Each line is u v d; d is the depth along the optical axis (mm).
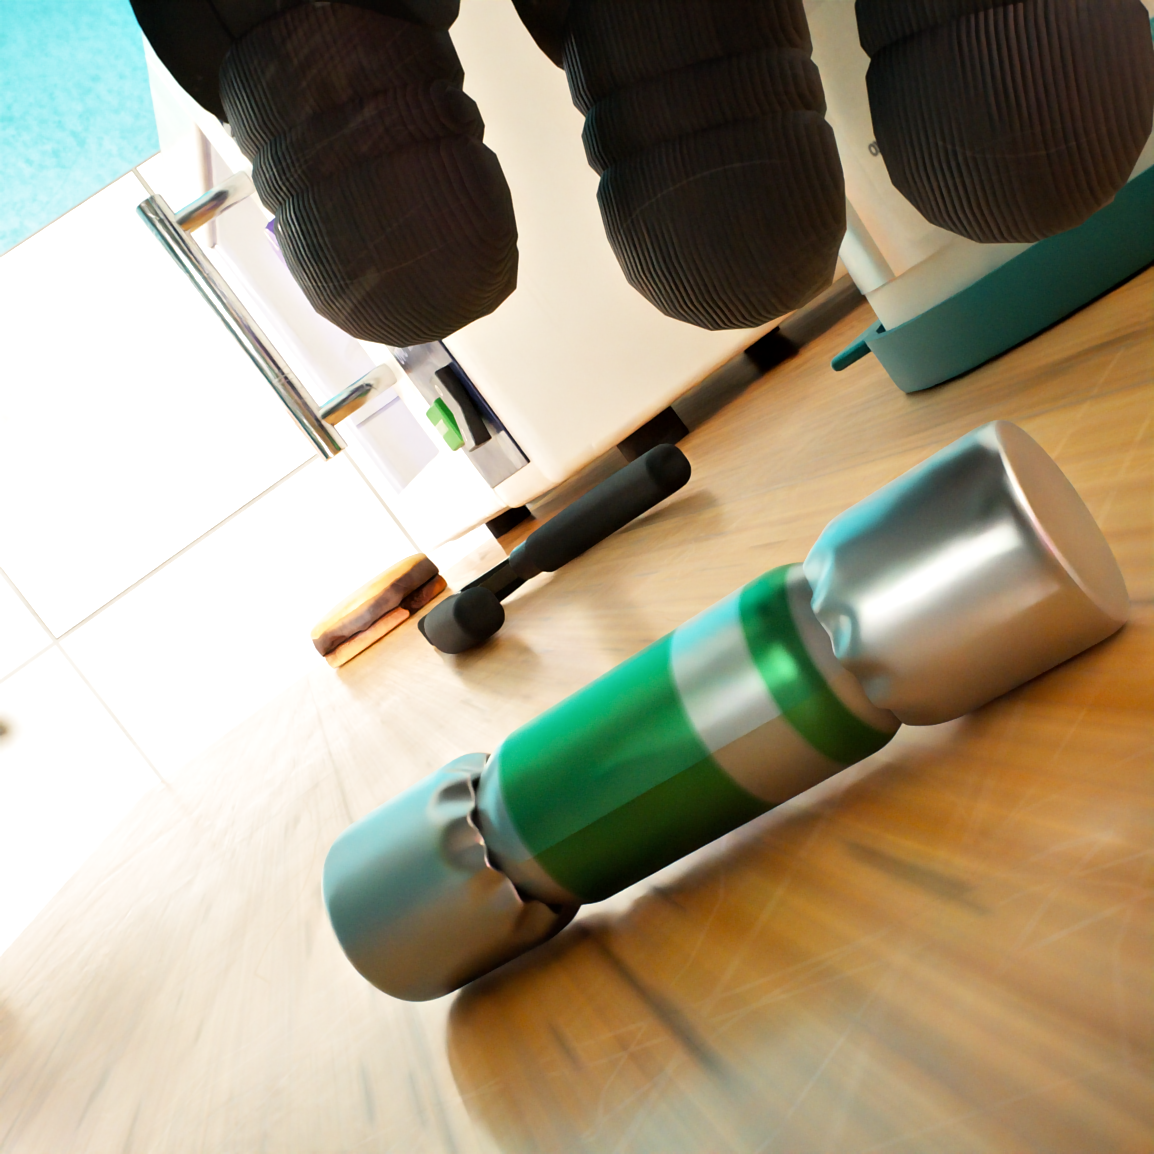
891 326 234
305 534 950
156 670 932
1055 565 80
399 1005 115
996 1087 54
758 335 527
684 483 338
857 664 85
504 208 94
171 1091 139
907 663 84
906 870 76
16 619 918
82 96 935
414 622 618
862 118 210
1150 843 62
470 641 319
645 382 516
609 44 86
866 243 223
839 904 77
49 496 924
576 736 95
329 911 103
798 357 520
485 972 104
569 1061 82
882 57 75
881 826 83
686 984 81
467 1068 92
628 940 94
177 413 939
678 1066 73
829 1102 60
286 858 231
